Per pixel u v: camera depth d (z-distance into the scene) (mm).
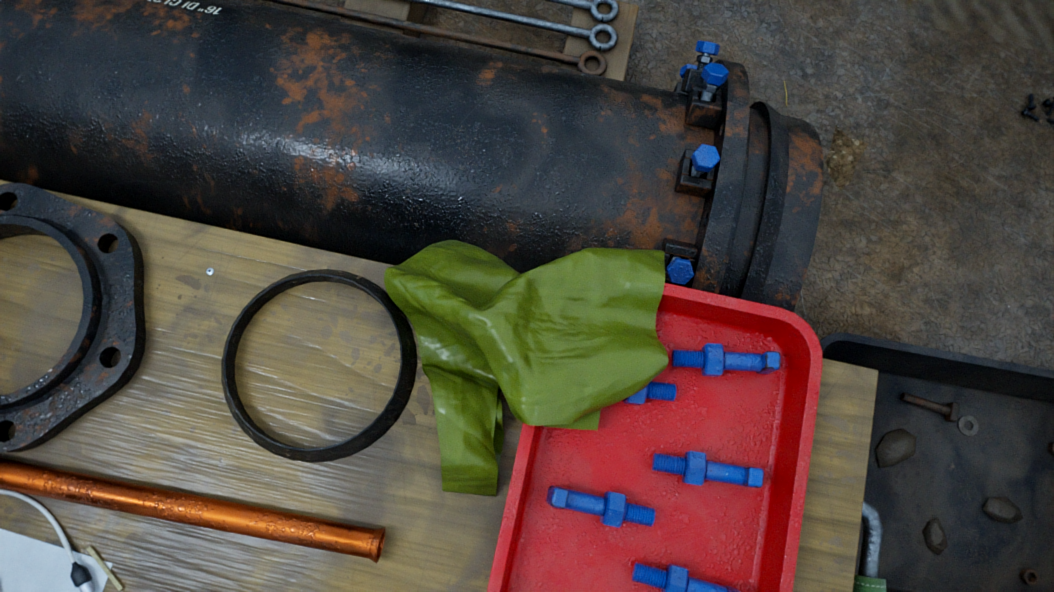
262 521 717
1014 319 1642
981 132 1736
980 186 1707
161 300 789
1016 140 1734
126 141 1092
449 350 782
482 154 1073
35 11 1103
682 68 1350
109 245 799
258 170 1089
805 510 763
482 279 805
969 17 1800
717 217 1004
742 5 1787
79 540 736
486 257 855
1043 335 1637
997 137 1734
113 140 1093
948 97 1752
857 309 1637
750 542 750
